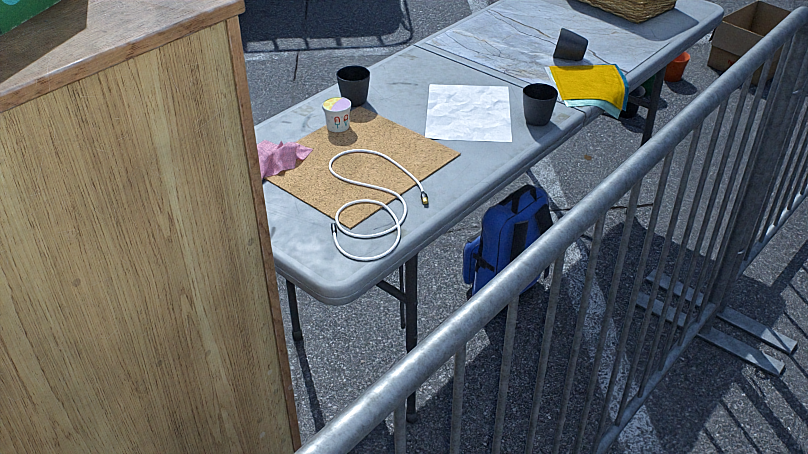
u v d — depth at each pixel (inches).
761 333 94.52
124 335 42.59
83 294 39.26
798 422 84.76
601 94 82.41
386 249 63.41
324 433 32.64
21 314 36.90
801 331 95.37
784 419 85.11
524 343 94.30
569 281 102.75
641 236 109.84
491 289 39.28
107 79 35.15
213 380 50.18
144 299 42.61
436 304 99.59
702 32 96.80
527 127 77.76
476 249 97.16
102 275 39.68
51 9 37.83
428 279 103.23
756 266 104.75
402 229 65.39
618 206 115.25
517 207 89.60
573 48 86.75
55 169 35.06
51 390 40.25
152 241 41.30
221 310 47.90
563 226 43.17
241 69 40.71
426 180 70.82
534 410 53.53
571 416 85.83
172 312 44.70
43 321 38.05
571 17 97.87
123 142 37.26
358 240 64.31
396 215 66.87
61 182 35.58
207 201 43.14
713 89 55.06
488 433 84.18
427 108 80.68
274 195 69.20
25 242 35.44
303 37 160.02
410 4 172.64
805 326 96.02
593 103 81.29
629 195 117.34
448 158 73.27
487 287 39.50
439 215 66.83
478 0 174.19
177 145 39.86
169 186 40.61
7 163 33.14
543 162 124.26
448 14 168.38
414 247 65.00
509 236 90.80
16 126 32.75
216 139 41.72
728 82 56.05
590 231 110.77
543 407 86.82
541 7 100.27
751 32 139.74
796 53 70.97
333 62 151.29
